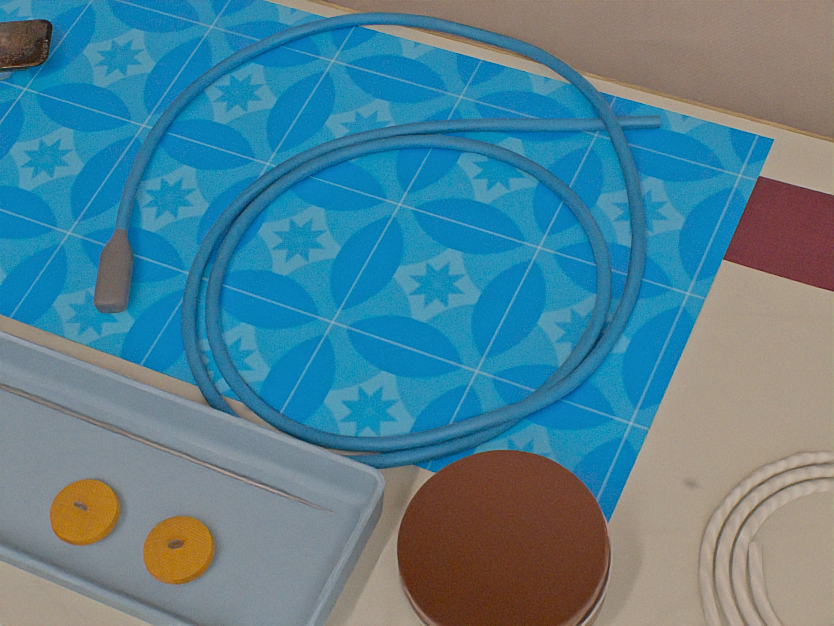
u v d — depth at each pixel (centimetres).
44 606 63.9
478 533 59.9
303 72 78.3
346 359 68.8
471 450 65.7
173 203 74.6
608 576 59.4
